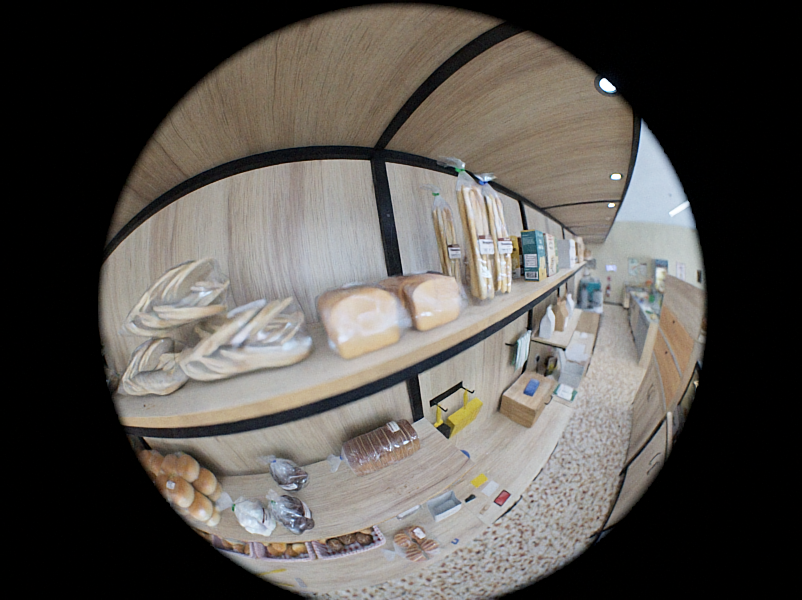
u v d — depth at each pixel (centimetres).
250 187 28.3
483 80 12.8
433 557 20.0
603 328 268.3
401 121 28.4
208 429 8.6
